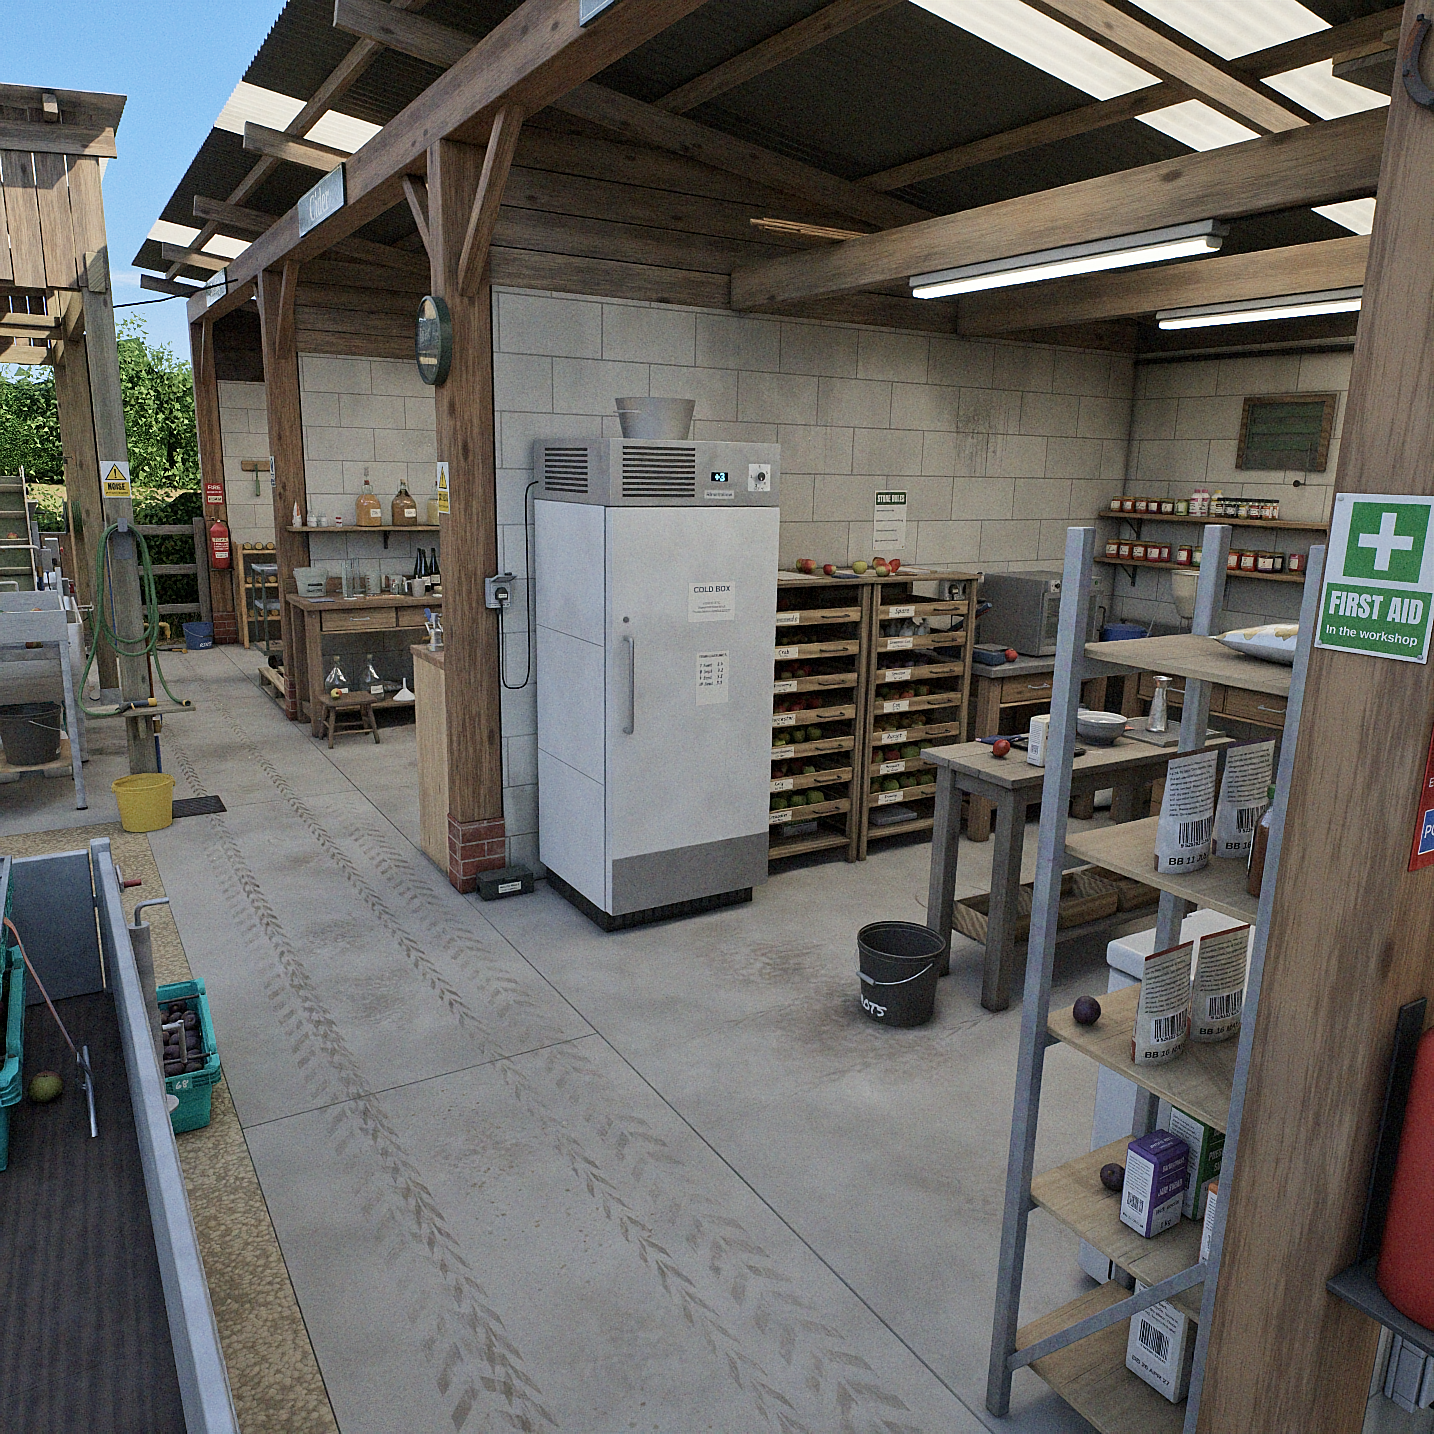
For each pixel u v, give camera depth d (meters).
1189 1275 1.778
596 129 4.427
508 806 4.804
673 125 4.432
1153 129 4.163
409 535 7.965
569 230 4.436
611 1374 2.279
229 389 10.426
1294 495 5.587
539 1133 3.089
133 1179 1.923
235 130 5.716
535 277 4.403
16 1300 1.644
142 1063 1.641
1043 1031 2.014
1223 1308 1.687
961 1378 2.289
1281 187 2.735
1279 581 5.700
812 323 5.107
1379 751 1.405
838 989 3.979
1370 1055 1.463
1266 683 1.590
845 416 5.311
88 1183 1.910
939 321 5.505
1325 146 2.636
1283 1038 1.557
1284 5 3.198
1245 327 5.719
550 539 4.443
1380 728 1.401
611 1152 3.011
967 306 5.478
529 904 4.676
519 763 4.789
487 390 4.379
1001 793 3.695
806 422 5.201
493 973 4.042
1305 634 1.497
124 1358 1.544
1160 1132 2.018
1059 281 5.687
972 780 3.839
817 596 5.391
